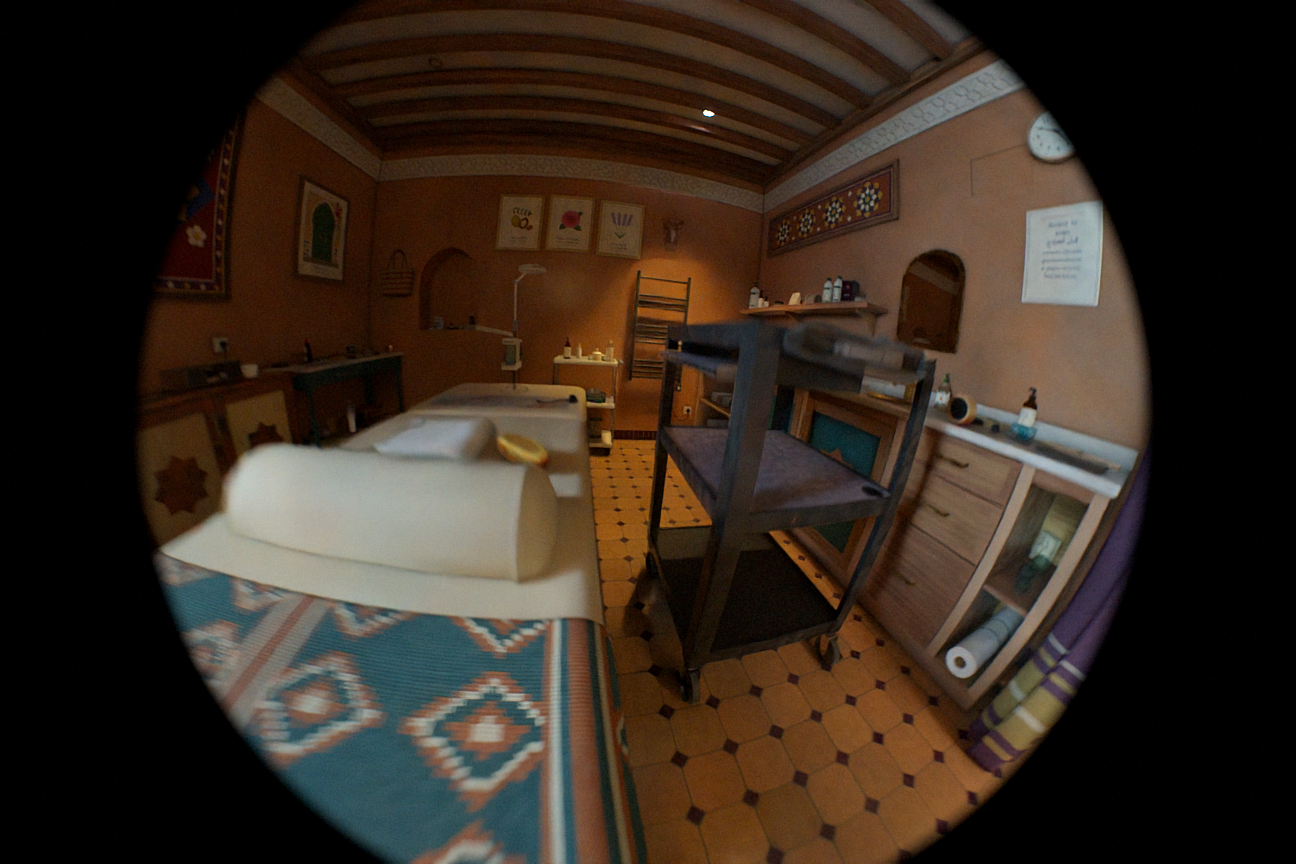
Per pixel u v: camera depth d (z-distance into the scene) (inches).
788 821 16.00
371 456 14.89
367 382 92.17
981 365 38.74
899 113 43.34
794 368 23.66
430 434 25.95
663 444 45.02
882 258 58.52
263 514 10.36
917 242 48.66
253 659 5.46
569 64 53.74
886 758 19.80
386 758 4.86
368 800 3.66
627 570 53.12
